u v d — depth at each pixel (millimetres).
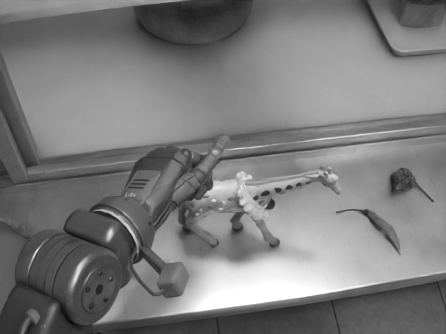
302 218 813
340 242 792
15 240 789
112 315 732
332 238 796
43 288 460
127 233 514
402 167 862
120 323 731
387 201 829
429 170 859
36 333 439
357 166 862
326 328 1473
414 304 1507
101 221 500
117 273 493
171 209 562
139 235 517
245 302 744
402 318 1486
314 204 826
